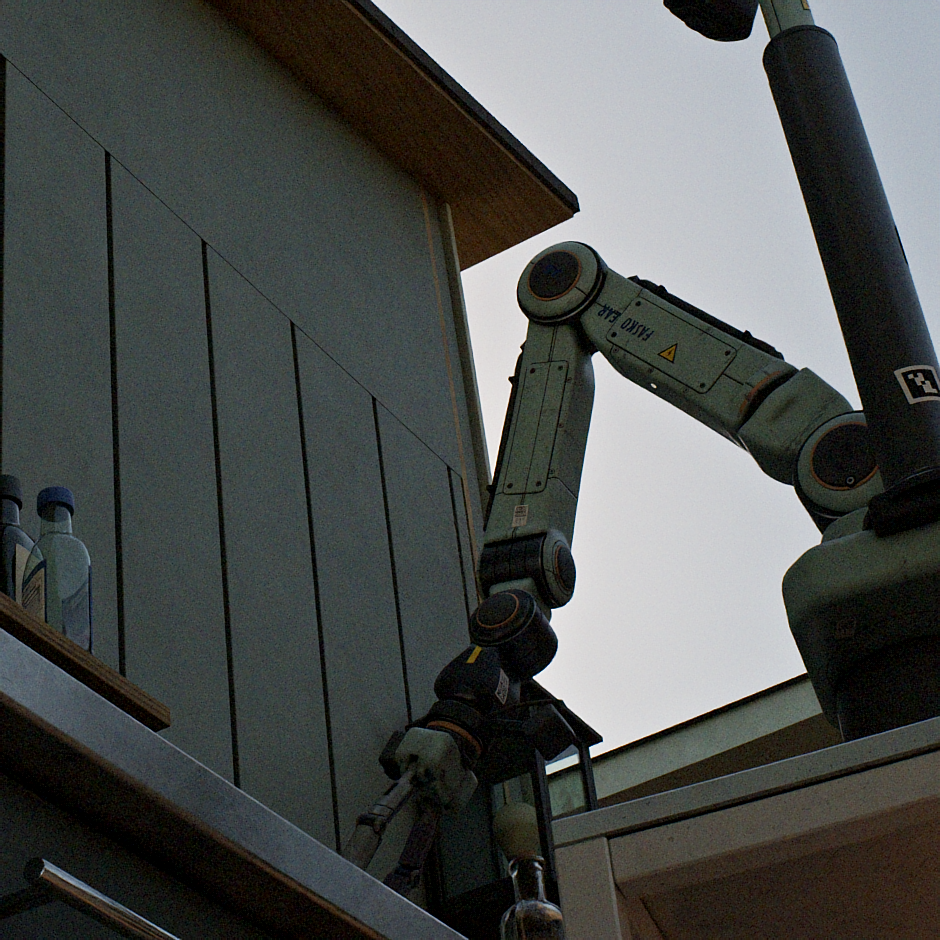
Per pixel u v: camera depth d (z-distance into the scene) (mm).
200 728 2476
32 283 2598
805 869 1206
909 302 1406
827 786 1130
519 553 1570
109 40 3043
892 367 1372
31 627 1915
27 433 2450
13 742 1059
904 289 1412
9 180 2657
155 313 2813
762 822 1133
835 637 1334
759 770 1150
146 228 2893
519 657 1526
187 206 3019
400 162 3748
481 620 1534
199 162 3110
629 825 1162
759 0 1626
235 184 3177
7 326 2512
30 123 2759
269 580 2756
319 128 3528
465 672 1515
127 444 2616
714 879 1208
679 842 1146
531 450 1620
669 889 1156
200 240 3007
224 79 3305
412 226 3679
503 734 1469
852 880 1219
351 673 2828
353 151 3605
